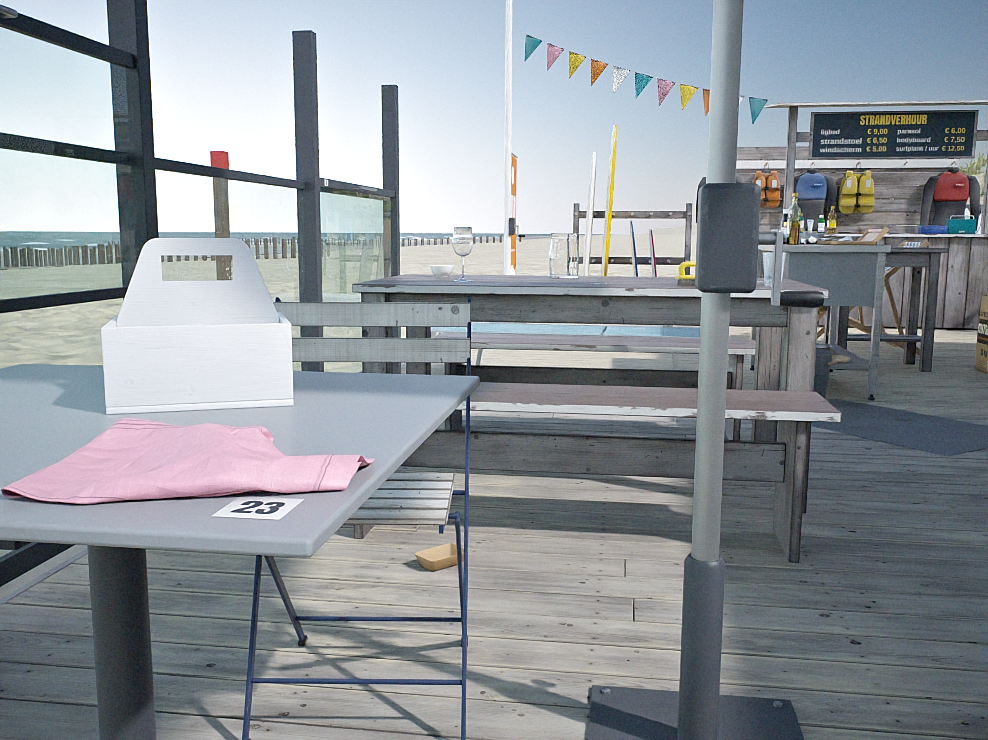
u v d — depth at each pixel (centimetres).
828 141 907.4
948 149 892.4
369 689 189.9
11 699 186.0
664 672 197.5
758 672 197.7
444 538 283.7
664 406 260.9
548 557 267.4
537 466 284.7
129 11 260.6
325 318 188.4
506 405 267.2
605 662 202.0
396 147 555.6
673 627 220.1
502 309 318.3
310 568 257.7
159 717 178.5
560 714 180.1
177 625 220.0
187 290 106.9
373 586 245.0
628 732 172.1
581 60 920.1
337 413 100.6
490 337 431.7
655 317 310.9
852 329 915.7
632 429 443.2
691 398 273.8
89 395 110.9
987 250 899.1
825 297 296.4
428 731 173.7
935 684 192.8
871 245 509.4
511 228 955.1
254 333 102.4
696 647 161.7
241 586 244.6
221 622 221.8
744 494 333.3
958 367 655.5
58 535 62.0
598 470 282.0
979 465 376.5
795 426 259.3
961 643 212.2
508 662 201.8
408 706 182.8
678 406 261.0
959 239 901.4
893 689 190.6
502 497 327.9
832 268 519.4
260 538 59.9
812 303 152.1
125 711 100.8
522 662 201.8
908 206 1052.9
